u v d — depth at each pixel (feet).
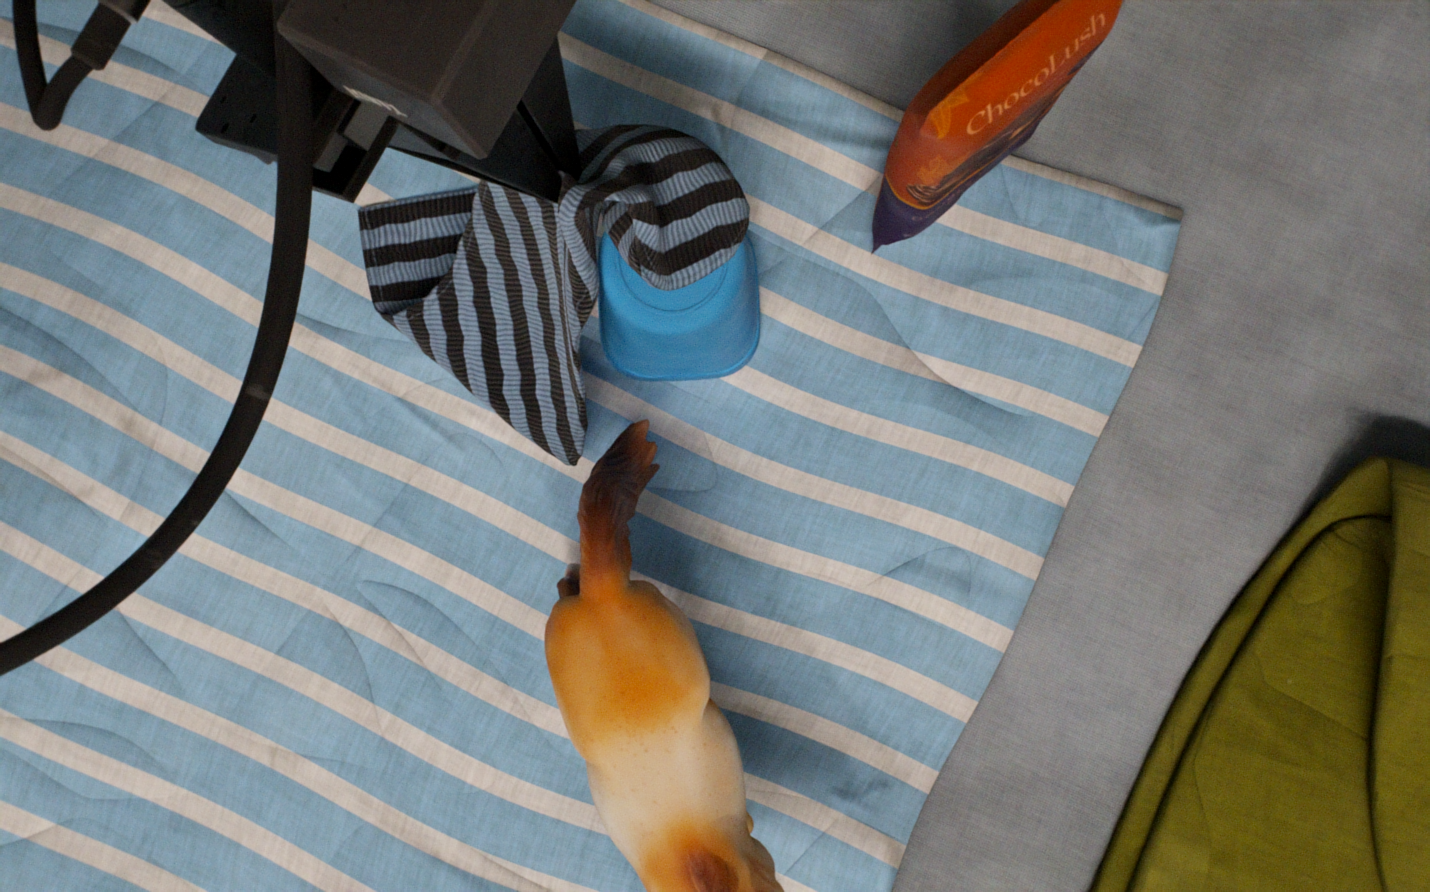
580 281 1.741
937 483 2.073
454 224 2.081
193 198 2.092
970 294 2.086
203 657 2.062
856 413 2.079
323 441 2.076
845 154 2.094
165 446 2.075
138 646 2.062
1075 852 2.054
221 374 2.080
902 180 1.757
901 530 2.070
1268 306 2.090
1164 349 2.087
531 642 2.063
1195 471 2.079
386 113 1.277
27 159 2.094
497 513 2.072
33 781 2.054
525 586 2.067
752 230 2.090
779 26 2.108
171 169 2.094
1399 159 2.100
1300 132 2.102
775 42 2.107
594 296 1.764
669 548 2.070
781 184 2.093
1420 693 1.924
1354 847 2.021
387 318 2.037
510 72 1.224
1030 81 1.527
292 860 2.049
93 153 2.095
